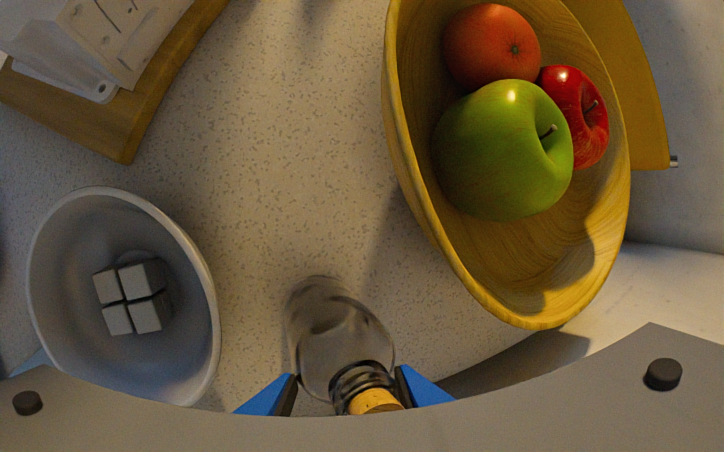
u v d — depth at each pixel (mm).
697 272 163
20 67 76
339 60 150
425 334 180
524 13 132
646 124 232
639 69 206
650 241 345
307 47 145
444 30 141
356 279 165
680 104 190
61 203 79
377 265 167
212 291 99
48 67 61
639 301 202
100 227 112
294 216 153
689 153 202
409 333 177
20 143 102
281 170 149
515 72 117
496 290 134
